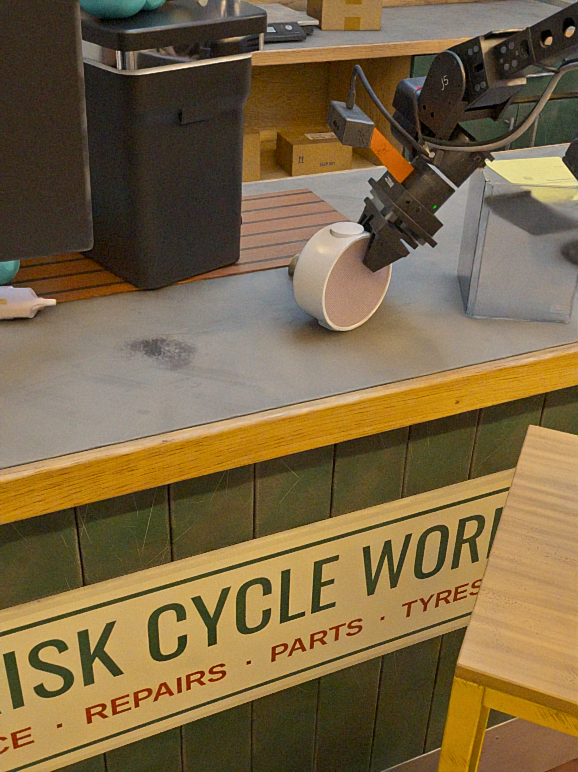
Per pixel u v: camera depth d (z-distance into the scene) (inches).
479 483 43.28
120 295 42.42
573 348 39.31
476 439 42.12
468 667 27.90
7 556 34.19
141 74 36.41
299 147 107.78
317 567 41.39
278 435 34.52
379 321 40.93
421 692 50.83
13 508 31.13
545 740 59.70
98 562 36.21
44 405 34.21
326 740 49.25
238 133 41.79
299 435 34.97
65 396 34.79
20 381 35.63
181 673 41.11
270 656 43.17
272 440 34.52
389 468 40.59
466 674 28.03
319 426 35.18
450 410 37.82
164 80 37.24
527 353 38.97
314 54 96.45
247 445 34.12
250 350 38.30
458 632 49.40
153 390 35.34
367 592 43.83
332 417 35.23
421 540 43.57
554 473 36.52
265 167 112.35
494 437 42.54
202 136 40.42
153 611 38.40
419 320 41.13
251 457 34.51
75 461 31.32
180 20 36.68
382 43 99.20
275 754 47.90
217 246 44.09
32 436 32.46
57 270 44.26
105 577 36.76
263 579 40.28
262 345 38.70
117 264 43.21
